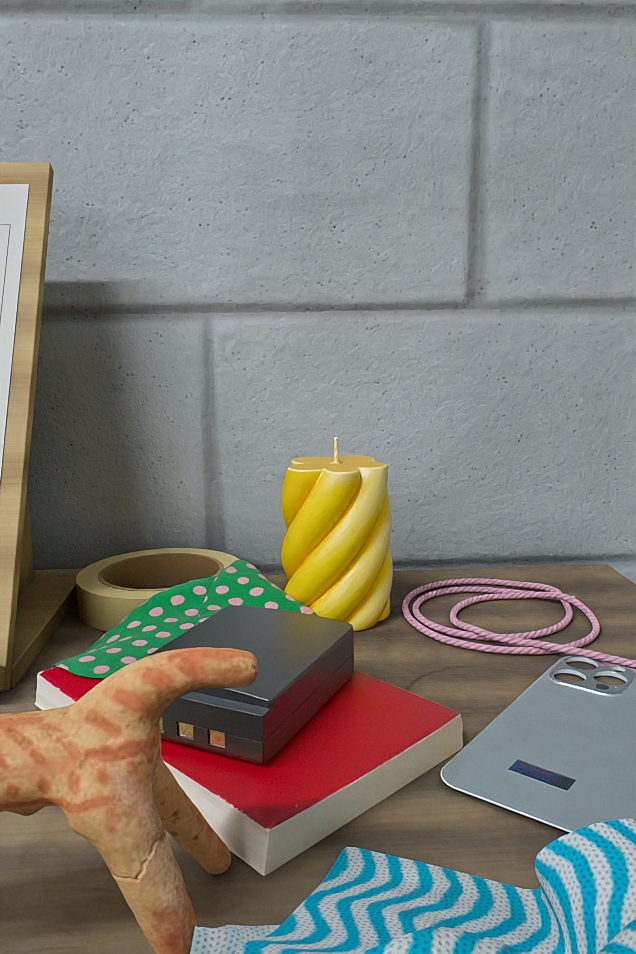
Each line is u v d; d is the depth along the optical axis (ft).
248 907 0.822
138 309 1.880
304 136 1.819
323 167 1.834
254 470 1.963
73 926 0.799
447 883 0.841
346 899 0.796
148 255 1.851
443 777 1.038
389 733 1.069
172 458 1.944
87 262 1.846
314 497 1.516
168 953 0.699
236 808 0.904
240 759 1.012
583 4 1.802
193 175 1.822
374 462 1.600
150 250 1.849
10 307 1.519
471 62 1.808
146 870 0.679
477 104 1.836
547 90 1.832
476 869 0.874
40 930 0.795
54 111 1.780
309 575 1.541
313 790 0.941
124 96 1.782
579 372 1.962
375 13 1.787
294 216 1.852
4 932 0.793
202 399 1.923
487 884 0.842
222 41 1.771
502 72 1.819
